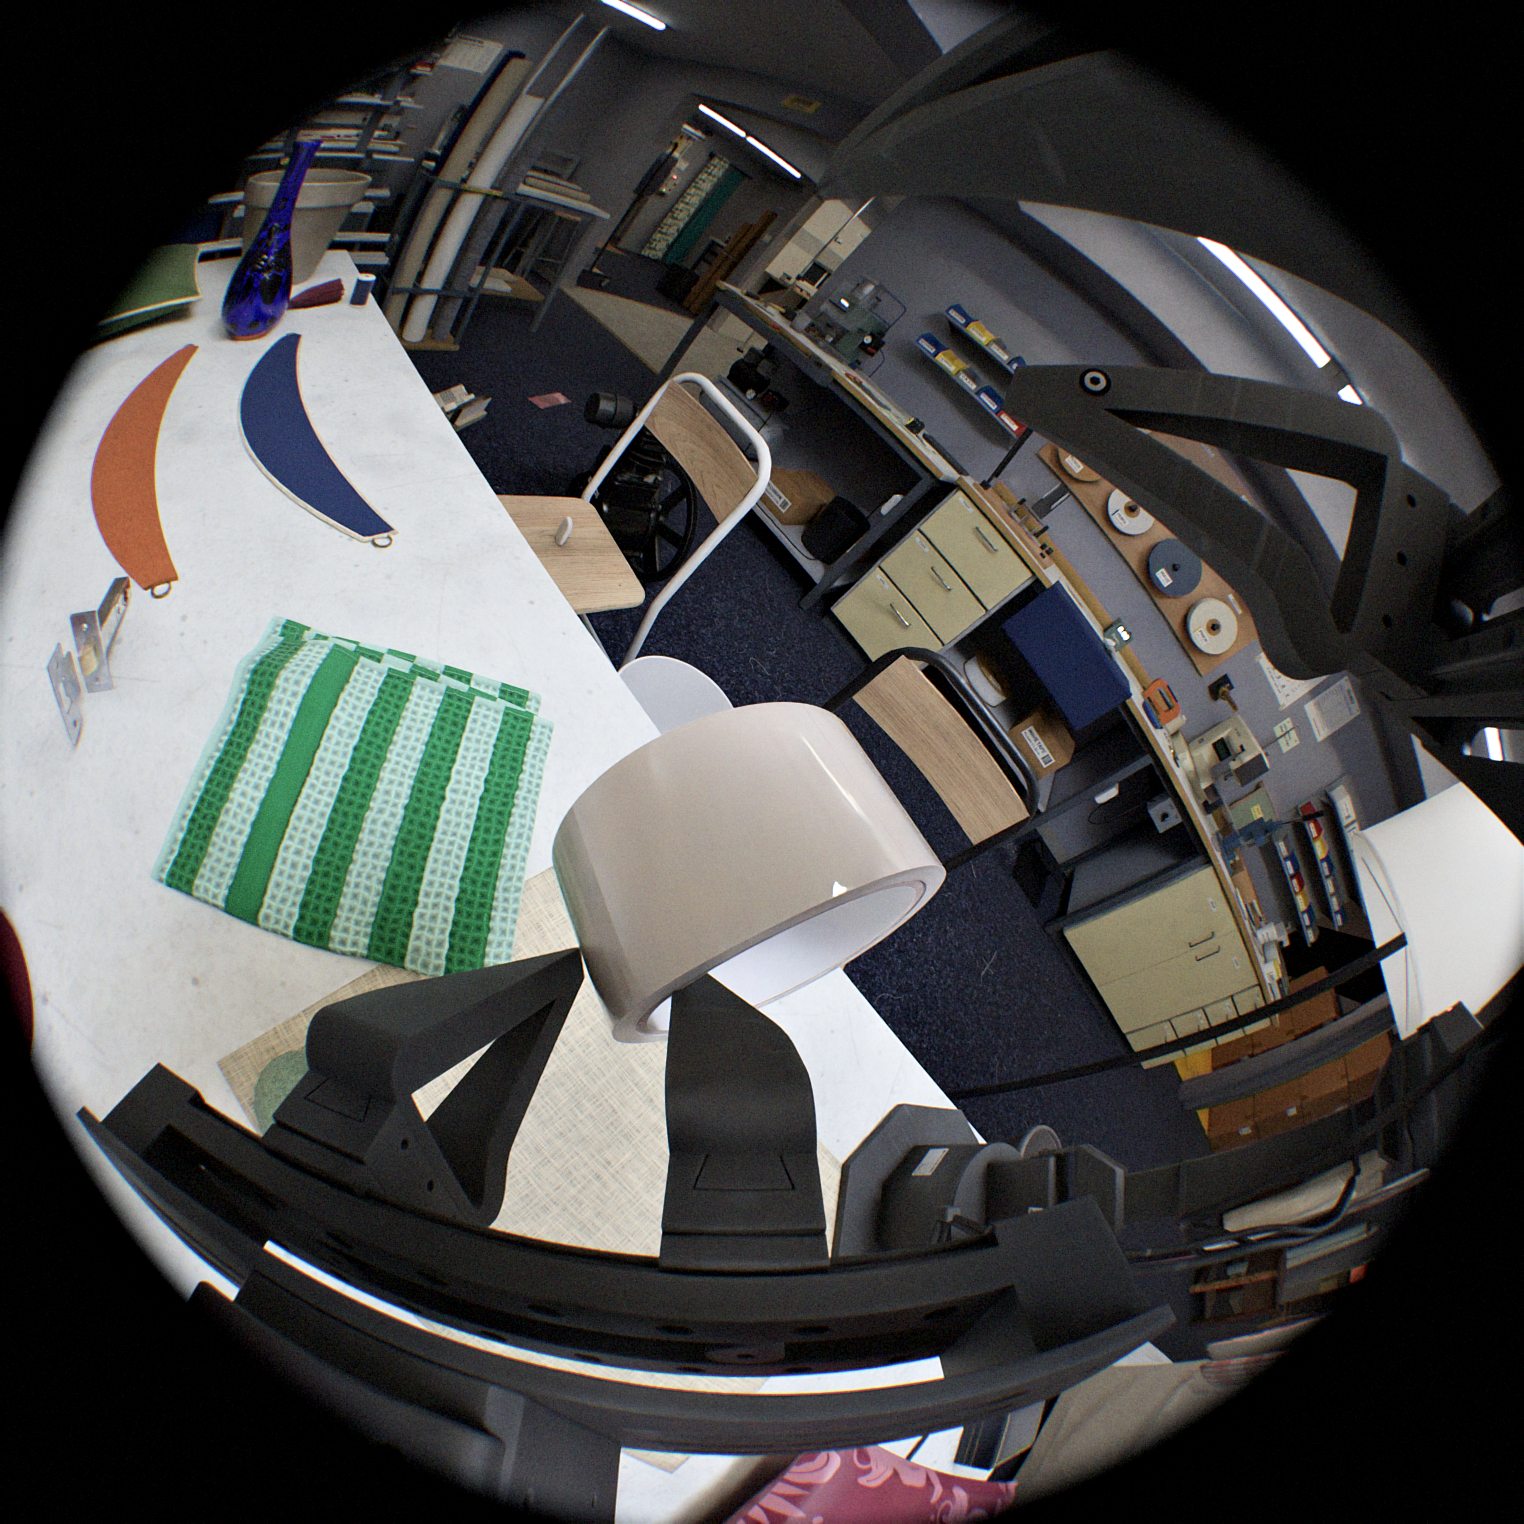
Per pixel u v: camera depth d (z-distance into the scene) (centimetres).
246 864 21.3
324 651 29.1
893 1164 36.3
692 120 355.1
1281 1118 213.8
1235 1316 113.8
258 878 21.5
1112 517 190.0
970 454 223.0
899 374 223.3
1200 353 117.6
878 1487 10.9
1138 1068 228.4
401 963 25.0
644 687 121.9
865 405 180.0
